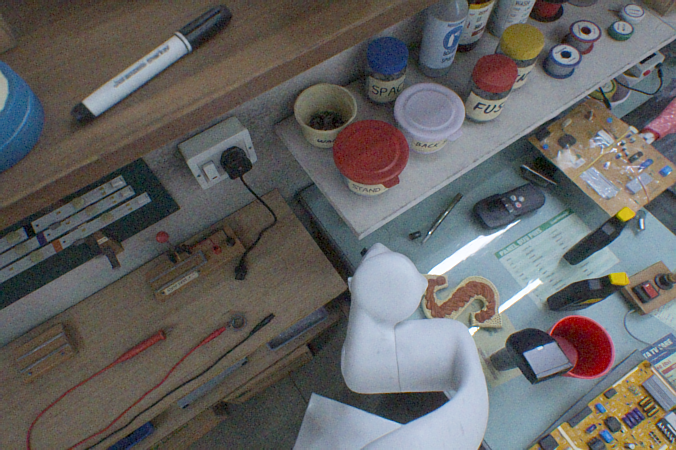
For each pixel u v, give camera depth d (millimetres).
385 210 677
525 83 772
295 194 999
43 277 705
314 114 738
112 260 707
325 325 1160
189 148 646
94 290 831
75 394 762
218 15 328
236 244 853
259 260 856
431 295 866
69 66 329
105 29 344
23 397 762
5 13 353
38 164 294
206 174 678
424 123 666
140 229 755
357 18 343
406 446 331
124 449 1009
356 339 455
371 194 674
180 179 721
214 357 783
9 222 294
